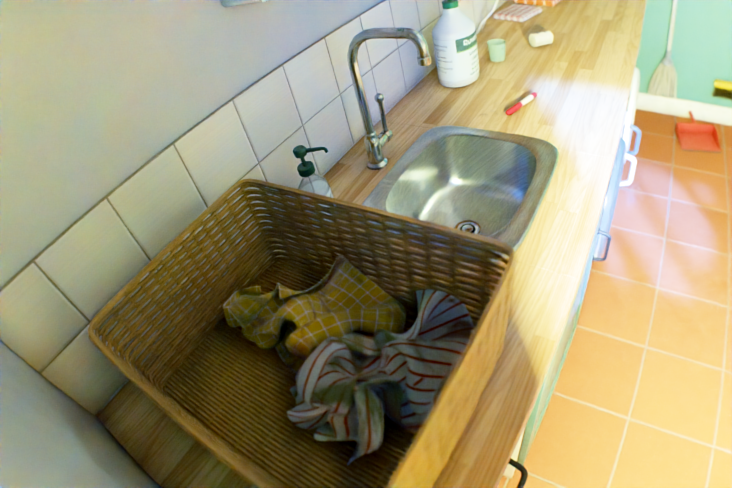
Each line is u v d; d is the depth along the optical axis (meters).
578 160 0.908
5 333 0.535
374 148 1.014
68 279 0.609
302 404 0.591
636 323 1.509
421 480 0.432
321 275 0.831
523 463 1.151
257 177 0.903
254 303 0.674
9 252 0.531
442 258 0.606
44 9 0.489
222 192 0.835
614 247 1.800
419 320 0.644
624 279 1.669
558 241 0.757
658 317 1.497
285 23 0.865
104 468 0.428
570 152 0.935
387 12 1.133
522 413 0.550
